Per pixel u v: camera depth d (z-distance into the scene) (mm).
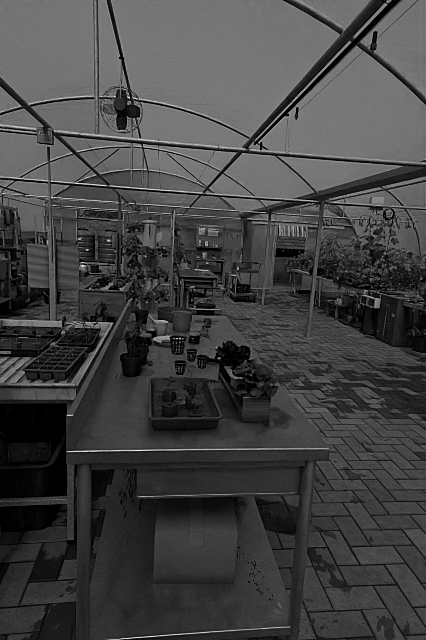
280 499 2345
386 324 6316
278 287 13362
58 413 2651
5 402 1765
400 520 2237
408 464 2818
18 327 2773
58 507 2180
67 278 2947
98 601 1367
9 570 1774
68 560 1838
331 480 2566
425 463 2847
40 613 1588
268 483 1245
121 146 8272
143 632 1272
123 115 4109
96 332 2738
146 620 1310
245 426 1285
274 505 2285
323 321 7864
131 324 1637
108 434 1185
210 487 1224
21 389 1737
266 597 1416
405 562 1952
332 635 1568
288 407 1453
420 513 2310
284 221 11977
